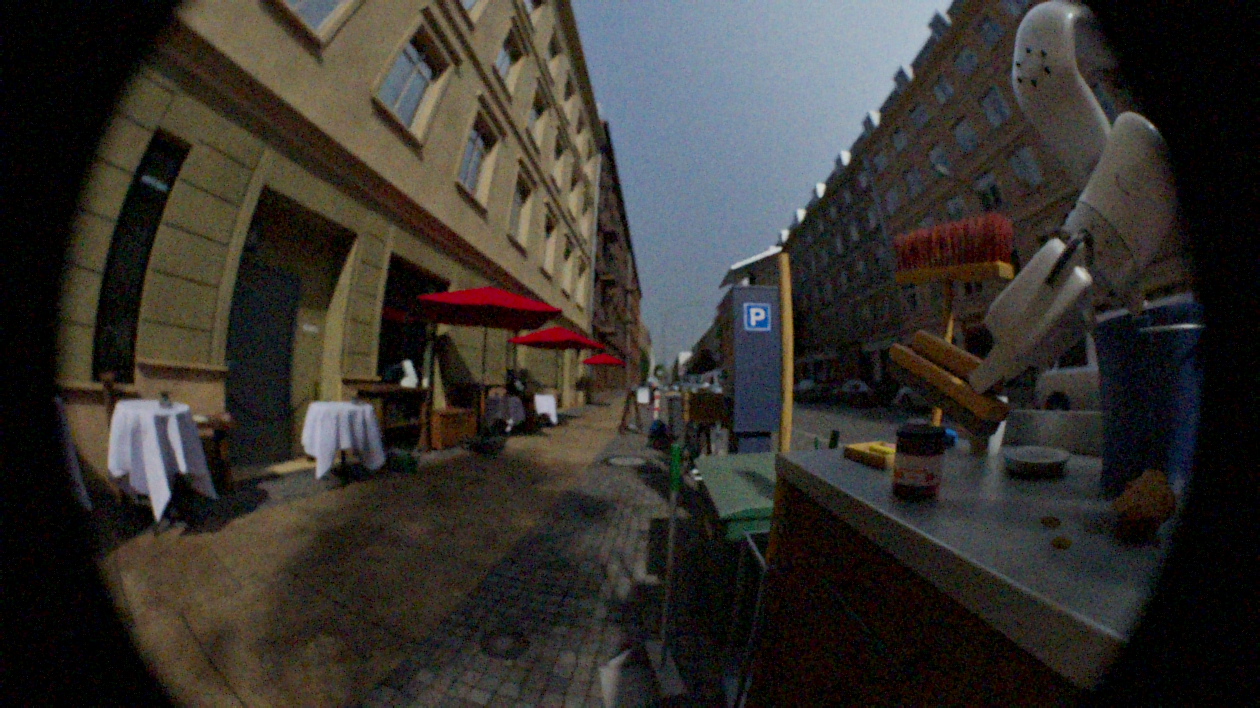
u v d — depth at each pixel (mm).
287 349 2534
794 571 486
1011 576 91
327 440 2077
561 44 9308
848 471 428
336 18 1527
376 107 2878
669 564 803
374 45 2346
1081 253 56
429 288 5815
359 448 2321
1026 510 153
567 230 12975
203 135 754
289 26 1015
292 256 2470
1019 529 133
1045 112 61
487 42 4966
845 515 333
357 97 2495
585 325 16869
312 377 2899
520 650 911
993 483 244
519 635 1002
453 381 5472
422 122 3964
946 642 129
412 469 3013
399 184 3765
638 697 720
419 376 5678
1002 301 108
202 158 849
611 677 816
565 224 12641
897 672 139
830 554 379
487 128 6071
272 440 2245
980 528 166
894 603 218
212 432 1304
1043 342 92
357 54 2162
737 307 1951
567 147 11801
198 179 889
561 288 12492
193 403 1128
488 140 6417
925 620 166
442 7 3198
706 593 1290
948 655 119
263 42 845
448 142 4714
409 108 4416
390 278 5737
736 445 1959
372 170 3021
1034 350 96
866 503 296
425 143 4117
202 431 1195
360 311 3347
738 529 978
